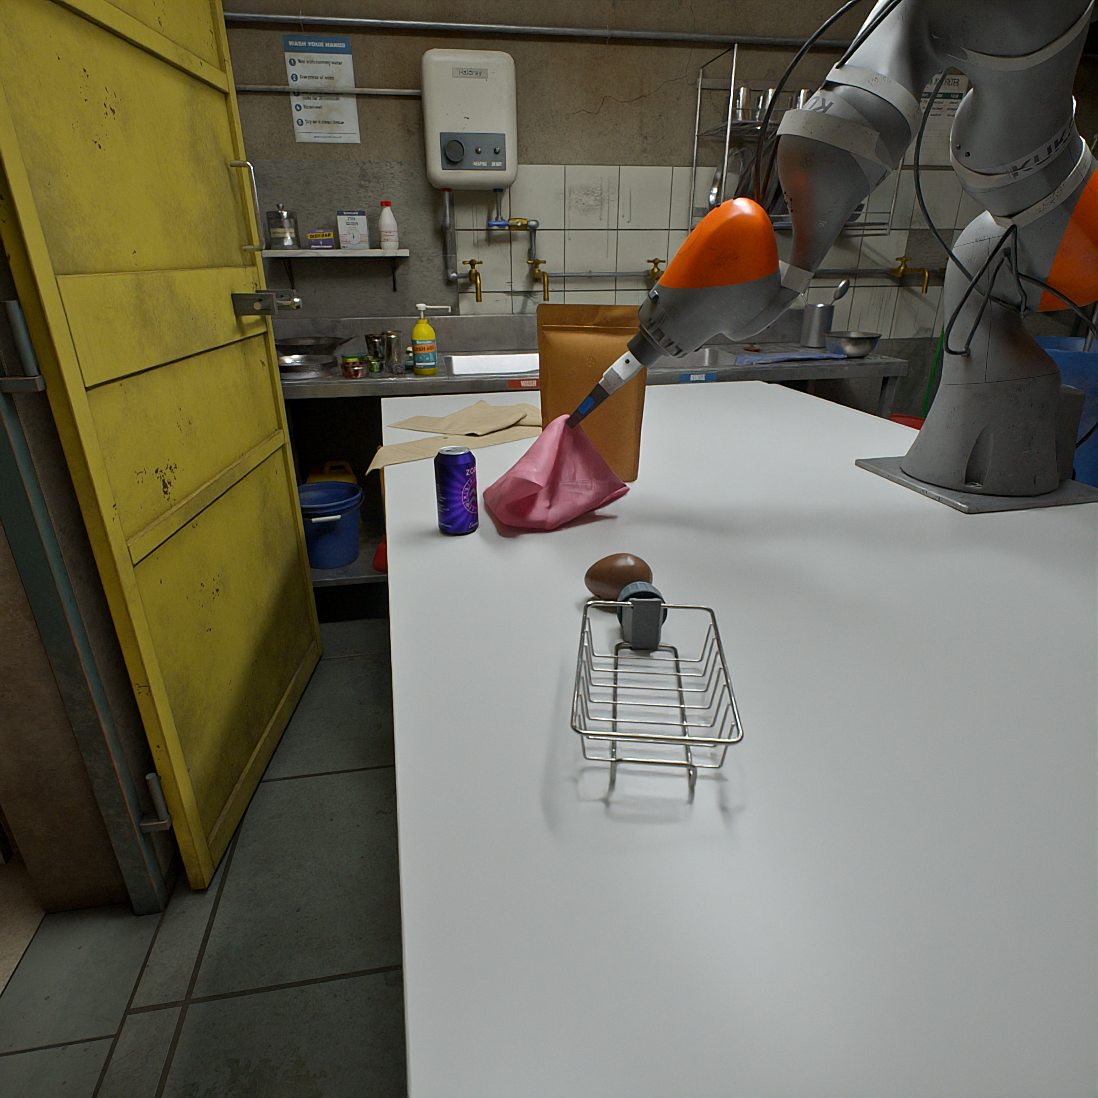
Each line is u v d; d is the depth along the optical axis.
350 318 2.544
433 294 2.576
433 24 2.229
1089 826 0.492
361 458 2.769
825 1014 0.372
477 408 1.759
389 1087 1.091
